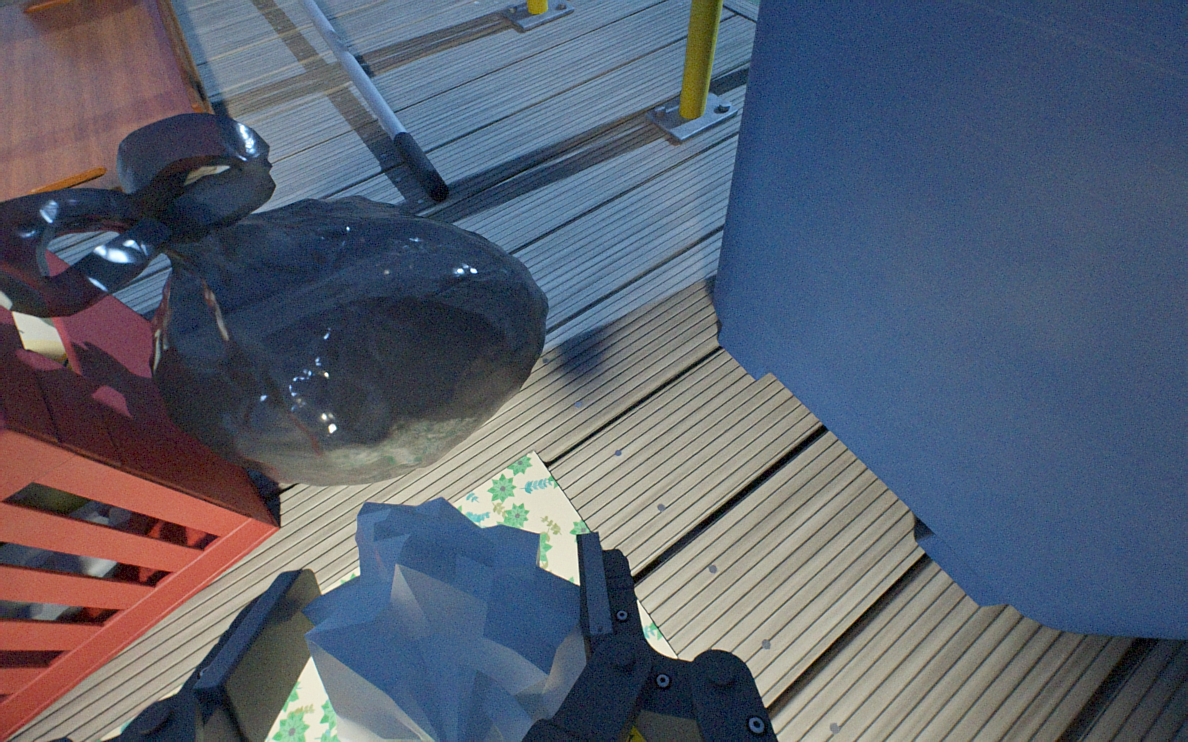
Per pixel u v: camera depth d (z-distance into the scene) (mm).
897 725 330
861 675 345
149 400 380
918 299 259
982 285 226
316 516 424
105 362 362
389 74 801
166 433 364
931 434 304
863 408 346
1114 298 185
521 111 737
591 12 876
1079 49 157
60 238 633
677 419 455
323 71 817
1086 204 177
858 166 247
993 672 342
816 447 433
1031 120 178
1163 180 157
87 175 652
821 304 326
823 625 362
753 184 320
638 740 94
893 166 232
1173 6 137
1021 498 271
